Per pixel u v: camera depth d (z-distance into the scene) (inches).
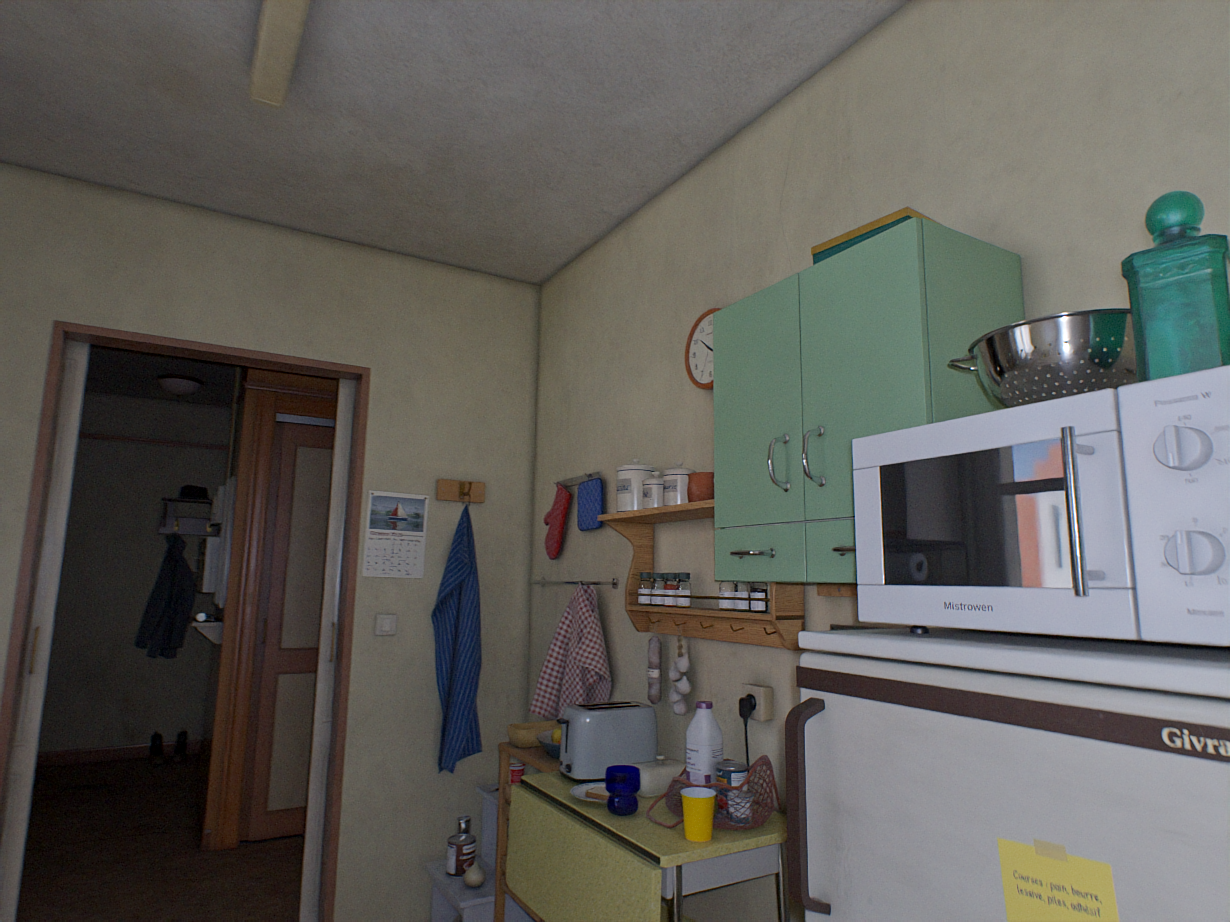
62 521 99.13
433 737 114.79
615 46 73.98
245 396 154.52
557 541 115.98
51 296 97.34
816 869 36.64
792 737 36.26
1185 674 24.41
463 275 127.29
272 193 103.34
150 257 103.71
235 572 149.34
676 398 93.86
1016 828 28.48
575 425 117.25
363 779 108.95
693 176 95.21
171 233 105.43
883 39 69.93
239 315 108.55
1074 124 53.66
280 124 87.53
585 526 109.07
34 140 91.48
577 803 73.49
